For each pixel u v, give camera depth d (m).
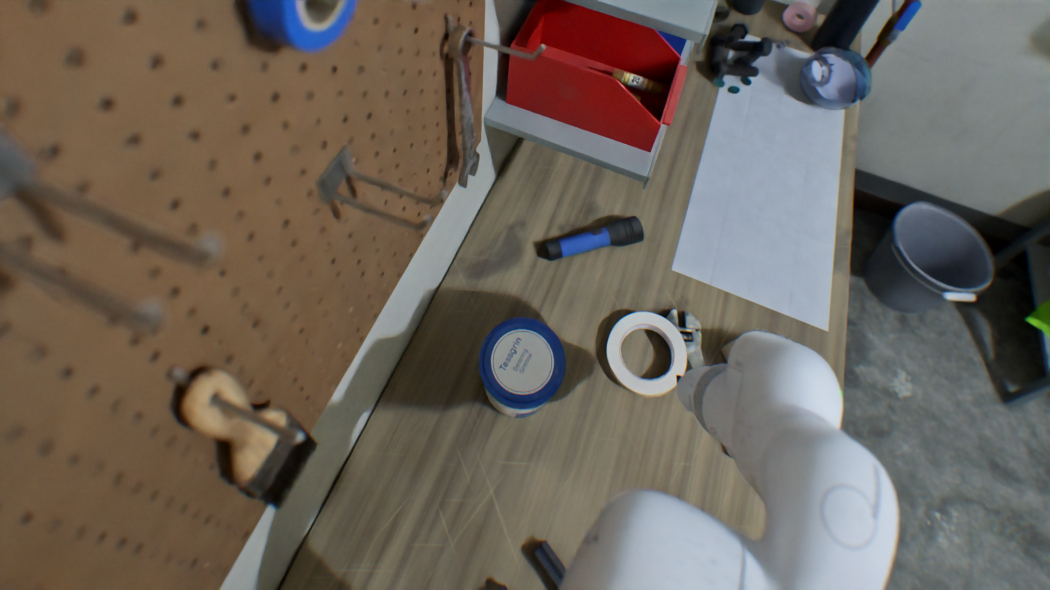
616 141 0.881
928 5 1.594
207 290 0.348
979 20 1.571
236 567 0.589
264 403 0.468
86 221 0.252
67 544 0.309
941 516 1.588
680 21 0.651
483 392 0.881
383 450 0.824
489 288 0.983
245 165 0.342
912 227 1.974
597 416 0.872
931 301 1.828
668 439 0.859
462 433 0.845
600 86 0.814
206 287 0.346
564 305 0.974
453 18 0.572
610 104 0.832
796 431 0.436
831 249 1.076
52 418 0.271
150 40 0.251
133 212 0.275
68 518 0.303
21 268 0.189
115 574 0.357
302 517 0.728
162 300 0.314
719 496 0.819
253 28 0.312
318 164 0.421
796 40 1.431
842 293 1.023
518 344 0.840
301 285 0.460
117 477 0.334
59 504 0.293
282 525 0.671
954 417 1.750
